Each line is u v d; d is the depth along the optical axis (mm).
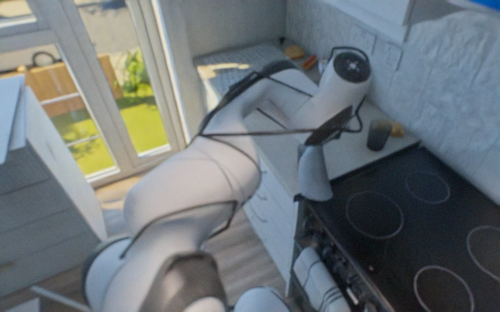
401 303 813
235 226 2025
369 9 852
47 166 1256
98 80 1815
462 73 996
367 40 1308
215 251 1903
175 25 1583
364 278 866
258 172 424
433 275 863
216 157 389
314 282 1043
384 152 1189
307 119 543
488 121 972
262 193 1451
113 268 352
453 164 1150
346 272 956
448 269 875
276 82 556
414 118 1234
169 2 1501
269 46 1791
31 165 1223
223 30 1718
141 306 298
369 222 989
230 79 1565
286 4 1792
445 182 1099
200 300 306
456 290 833
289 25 1836
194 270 321
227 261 1855
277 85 557
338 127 538
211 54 1766
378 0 814
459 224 977
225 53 1772
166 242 340
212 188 368
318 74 1595
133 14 1681
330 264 1047
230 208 392
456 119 1070
